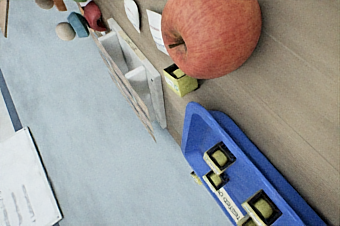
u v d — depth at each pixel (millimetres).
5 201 540
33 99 698
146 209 531
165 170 577
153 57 355
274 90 153
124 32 426
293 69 130
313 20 104
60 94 705
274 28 126
